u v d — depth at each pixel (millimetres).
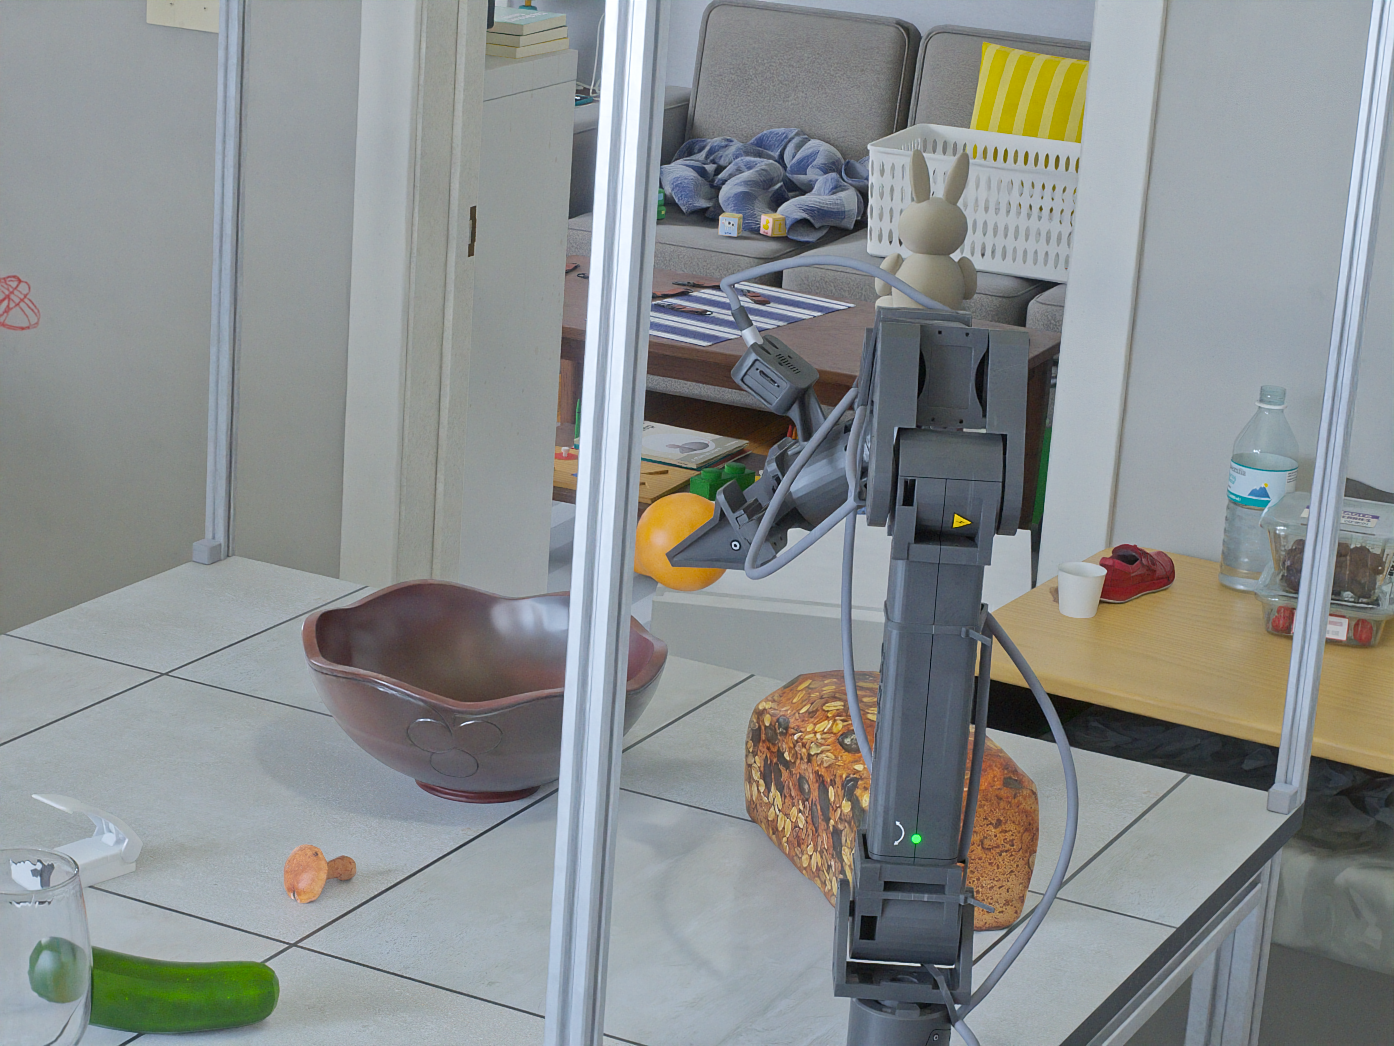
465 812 2344
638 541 2218
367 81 3651
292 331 3787
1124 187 3304
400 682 2264
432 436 3807
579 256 6153
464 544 4107
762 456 6036
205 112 3770
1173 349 3337
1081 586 3116
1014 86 6692
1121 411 3367
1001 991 2106
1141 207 3303
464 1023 2005
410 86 3629
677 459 5883
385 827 2306
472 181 3786
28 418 3977
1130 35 3266
